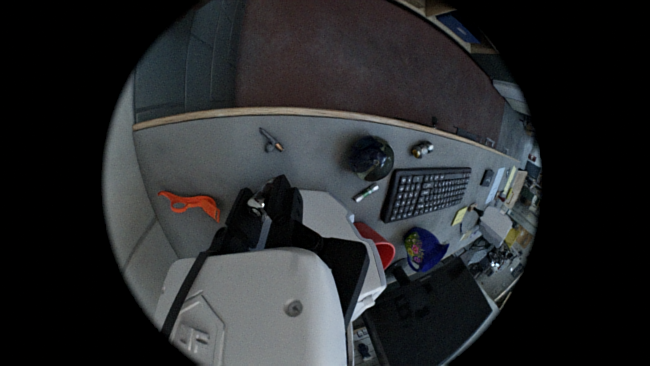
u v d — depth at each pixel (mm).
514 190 879
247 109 217
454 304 319
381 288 143
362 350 1392
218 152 231
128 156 159
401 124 290
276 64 892
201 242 295
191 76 349
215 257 60
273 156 259
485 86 1336
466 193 484
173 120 185
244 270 51
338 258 68
